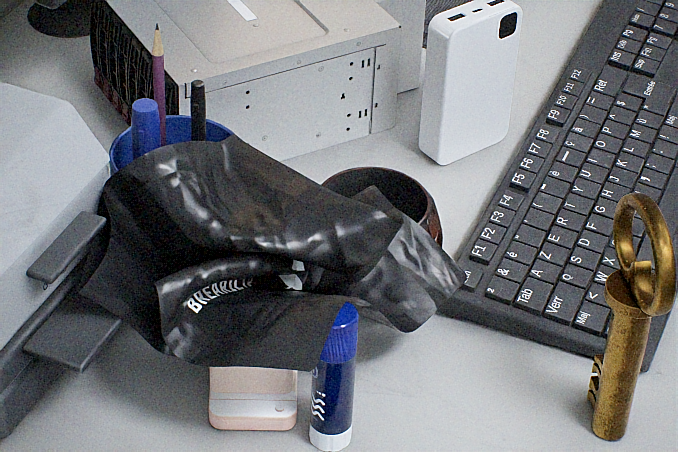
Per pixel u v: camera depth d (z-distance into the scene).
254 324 0.878
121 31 1.115
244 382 0.928
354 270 0.923
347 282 0.955
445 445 0.927
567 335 0.985
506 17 1.093
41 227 0.876
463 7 1.089
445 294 0.970
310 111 1.122
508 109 1.148
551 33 1.283
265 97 1.094
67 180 0.900
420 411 0.948
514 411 0.951
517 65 1.244
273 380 0.928
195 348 0.883
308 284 0.943
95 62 1.181
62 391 0.949
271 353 0.856
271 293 0.921
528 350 0.992
